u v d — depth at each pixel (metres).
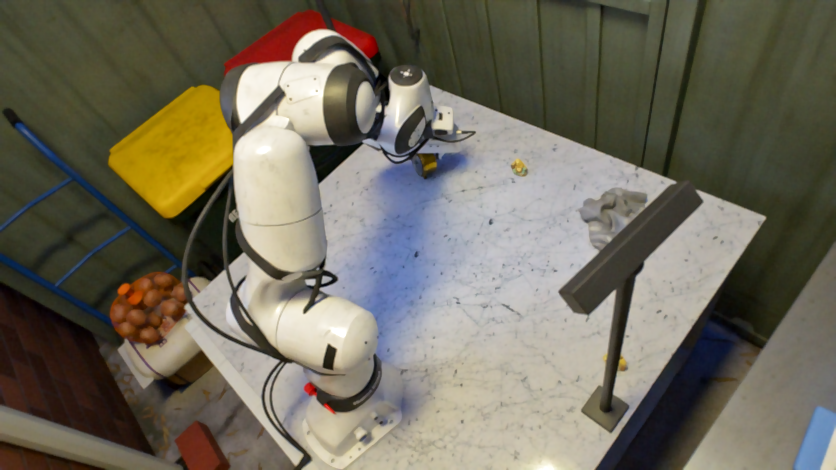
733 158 1.258
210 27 1.987
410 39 1.841
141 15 1.804
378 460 0.939
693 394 1.661
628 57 1.241
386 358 1.057
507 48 1.536
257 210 0.616
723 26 1.024
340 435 0.912
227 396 2.104
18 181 1.783
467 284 1.112
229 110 0.655
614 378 0.741
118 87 1.861
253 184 0.604
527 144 1.312
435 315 1.087
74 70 1.741
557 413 0.907
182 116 1.808
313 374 0.801
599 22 1.215
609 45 1.256
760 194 1.249
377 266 1.204
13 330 1.893
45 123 1.756
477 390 0.969
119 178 2.021
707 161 1.295
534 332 1.008
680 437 1.599
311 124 0.637
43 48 1.652
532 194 1.212
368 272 1.201
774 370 0.720
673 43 1.098
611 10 1.182
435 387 0.993
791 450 0.661
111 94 1.856
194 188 1.604
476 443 0.913
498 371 0.980
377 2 1.920
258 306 0.706
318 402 0.934
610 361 0.691
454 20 1.624
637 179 1.160
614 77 1.316
